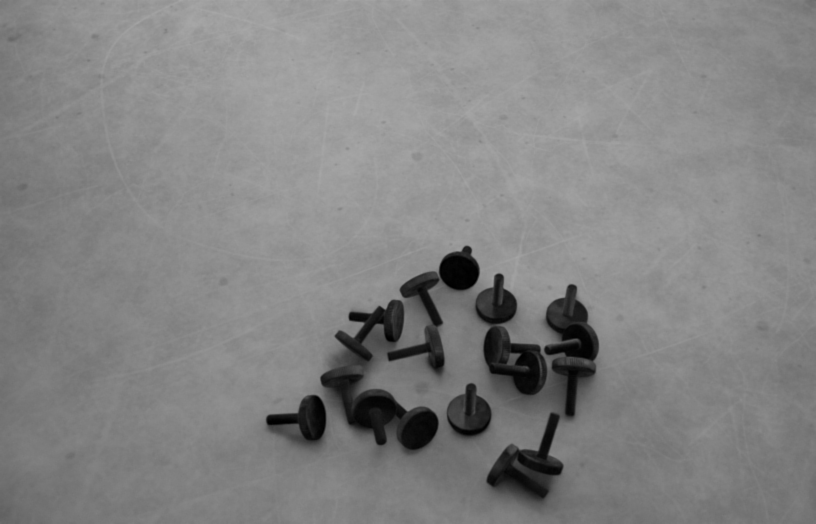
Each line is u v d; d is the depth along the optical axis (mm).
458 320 444
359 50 543
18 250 465
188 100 521
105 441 410
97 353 434
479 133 508
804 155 501
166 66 535
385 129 510
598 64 537
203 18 557
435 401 421
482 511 393
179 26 554
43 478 400
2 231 472
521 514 392
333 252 465
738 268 461
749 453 408
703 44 547
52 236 470
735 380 427
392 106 519
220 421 415
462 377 427
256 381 426
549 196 485
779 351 435
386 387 425
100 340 437
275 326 442
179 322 443
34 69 534
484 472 403
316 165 496
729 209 481
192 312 446
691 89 527
